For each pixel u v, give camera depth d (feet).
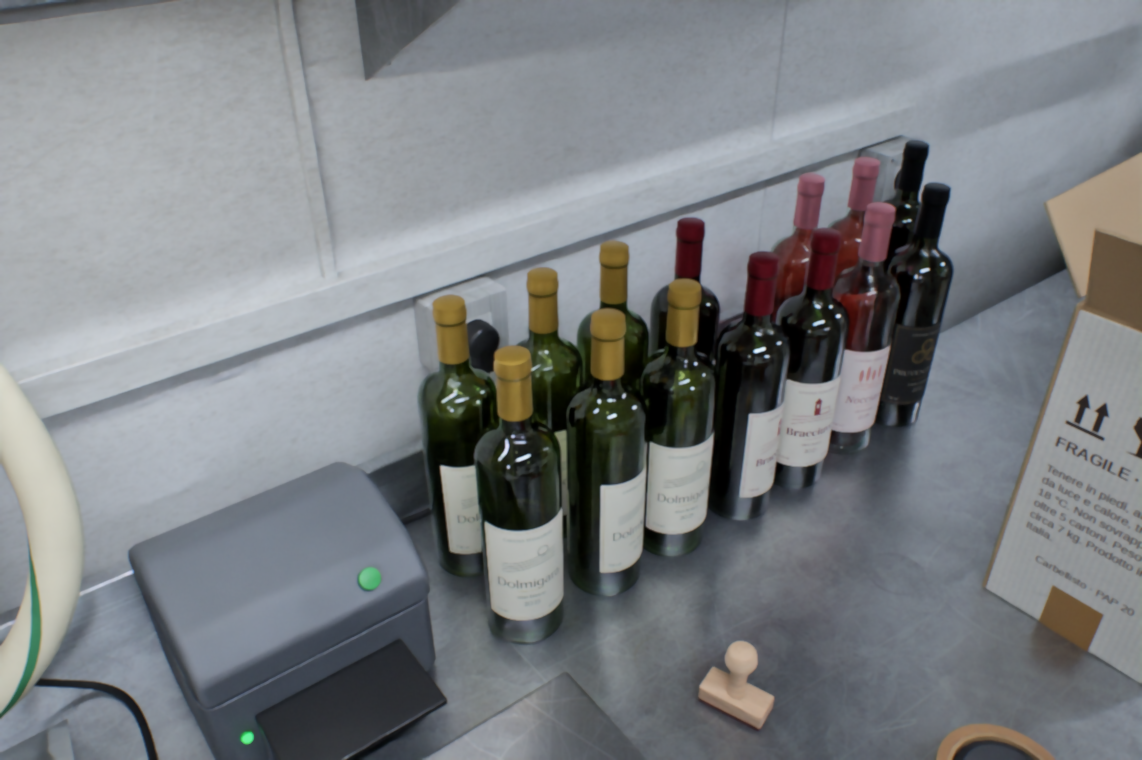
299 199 2.741
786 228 4.213
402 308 3.138
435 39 2.773
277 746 2.363
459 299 2.700
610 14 3.112
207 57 2.413
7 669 2.168
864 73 4.054
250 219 2.678
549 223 3.264
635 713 2.700
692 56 3.413
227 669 2.320
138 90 2.350
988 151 4.973
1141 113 5.889
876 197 4.292
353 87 2.687
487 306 3.142
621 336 2.616
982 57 4.544
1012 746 2.419
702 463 3.022
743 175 3.766
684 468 2.995
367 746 2.365
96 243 2.454
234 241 2.679
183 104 2.429
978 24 4.401
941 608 3.023
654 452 2.987
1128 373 2.465
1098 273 2.382
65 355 2.527
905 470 3.598
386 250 2.998
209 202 2.585
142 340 2.589
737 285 4.184
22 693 2.199
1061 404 2.644
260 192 2.660
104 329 2.567
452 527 3.018
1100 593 2.768
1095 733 2.639
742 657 2.564
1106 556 2.709
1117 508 2.628
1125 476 2.575
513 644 2.910
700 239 3.124
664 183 3.517
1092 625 2.828
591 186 3.401
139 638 2.936
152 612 2.555
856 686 2.774
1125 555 2.661
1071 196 2.531
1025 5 4.566
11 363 2.460
